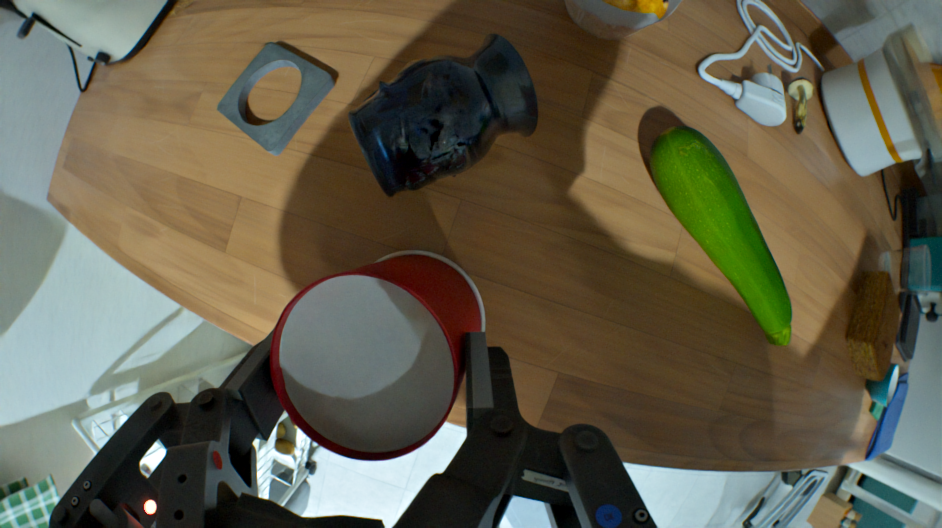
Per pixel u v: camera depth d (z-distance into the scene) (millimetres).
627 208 204
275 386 87
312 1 201
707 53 206
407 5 202
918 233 169
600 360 203
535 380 203
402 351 95
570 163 203
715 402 205
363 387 95
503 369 94
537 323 203
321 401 94
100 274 354
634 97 204
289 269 200
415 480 1098
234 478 55
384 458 87
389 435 94
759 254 163
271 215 200
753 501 1124
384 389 95
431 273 134
